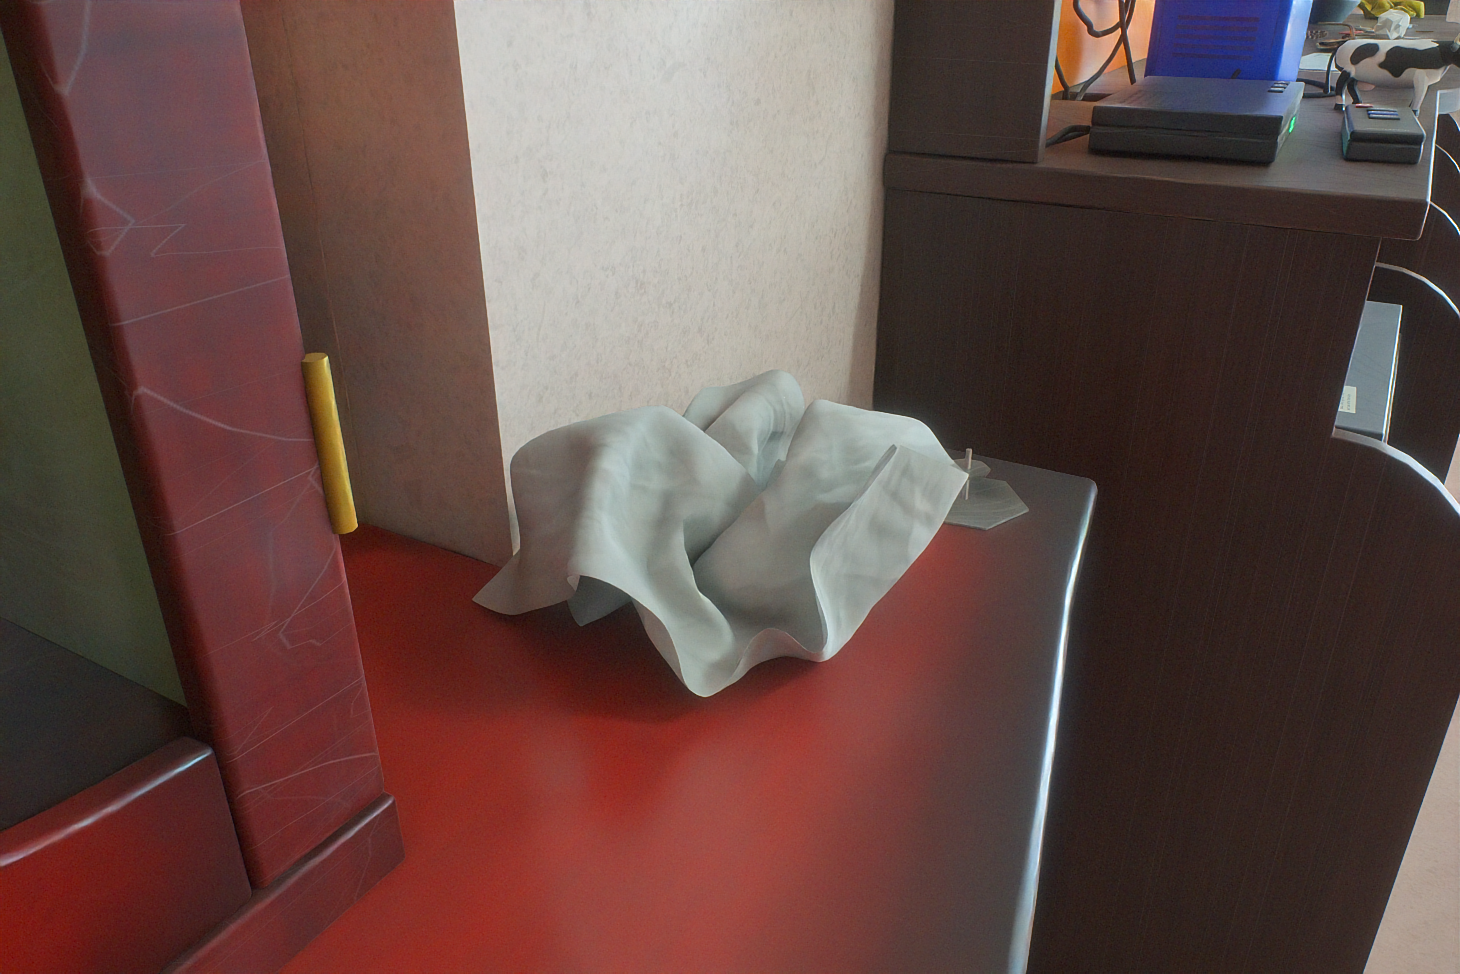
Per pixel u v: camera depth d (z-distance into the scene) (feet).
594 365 1.849
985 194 2.589
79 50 0.720
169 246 0.803
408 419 1.773
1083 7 3.773
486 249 1.564
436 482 1.798
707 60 1.943
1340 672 2.620
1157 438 2.629
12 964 0.821
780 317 2.406
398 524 1.892
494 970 1.064
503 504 1.735
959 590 1.680
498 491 1.729
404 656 1.536
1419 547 2.425
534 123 1.593
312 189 1.680
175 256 0.809
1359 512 2.461
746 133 2.112
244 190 0.846
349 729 1.070
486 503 1.754
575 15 1.619
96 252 0.760
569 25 1.612
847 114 2.474
